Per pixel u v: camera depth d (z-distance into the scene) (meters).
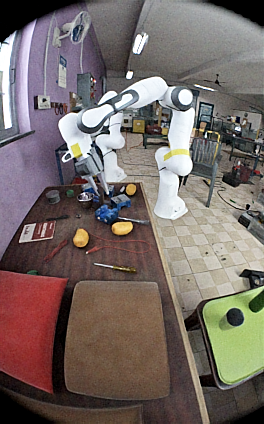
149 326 0.396
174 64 4.434
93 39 1.911
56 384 0.257
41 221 0.870
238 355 0.351
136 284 0.523
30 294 0.397
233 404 0.374
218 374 0.310
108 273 0.635
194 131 7.039
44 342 0.308
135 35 1.954
